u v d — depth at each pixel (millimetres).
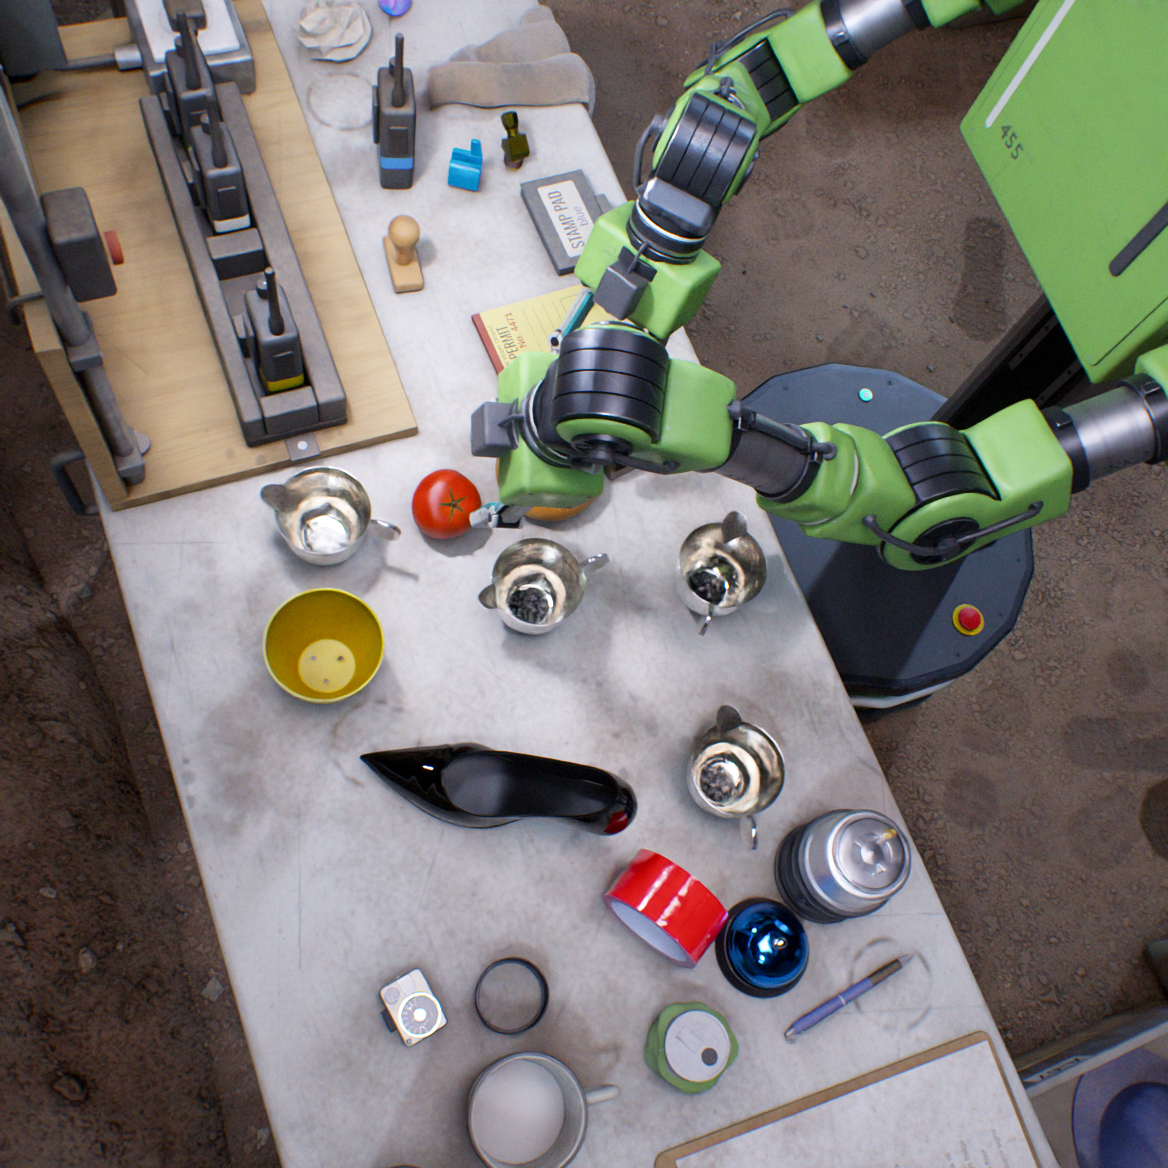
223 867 1016
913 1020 1068
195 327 1163
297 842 1033
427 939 1023
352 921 1018
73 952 1539
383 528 1067
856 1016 1061
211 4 1225
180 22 1029
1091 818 1970
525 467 813
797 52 1140
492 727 1095
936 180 2383
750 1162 1001
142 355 1144
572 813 1008
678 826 1093
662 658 1146
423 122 1313
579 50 2344
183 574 1096
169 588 1090
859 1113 1029
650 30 2392
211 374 1149
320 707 1076
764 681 1155
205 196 1131
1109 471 917
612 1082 1009
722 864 1088
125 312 1157
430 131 1311
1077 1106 1703
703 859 1086
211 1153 1573
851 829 994
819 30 1120
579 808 1008
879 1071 1045
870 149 2381
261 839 1029
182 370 1146
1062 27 995
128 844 1675
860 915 1021
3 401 1903
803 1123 1018
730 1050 996
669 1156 993
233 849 1022
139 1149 1497
